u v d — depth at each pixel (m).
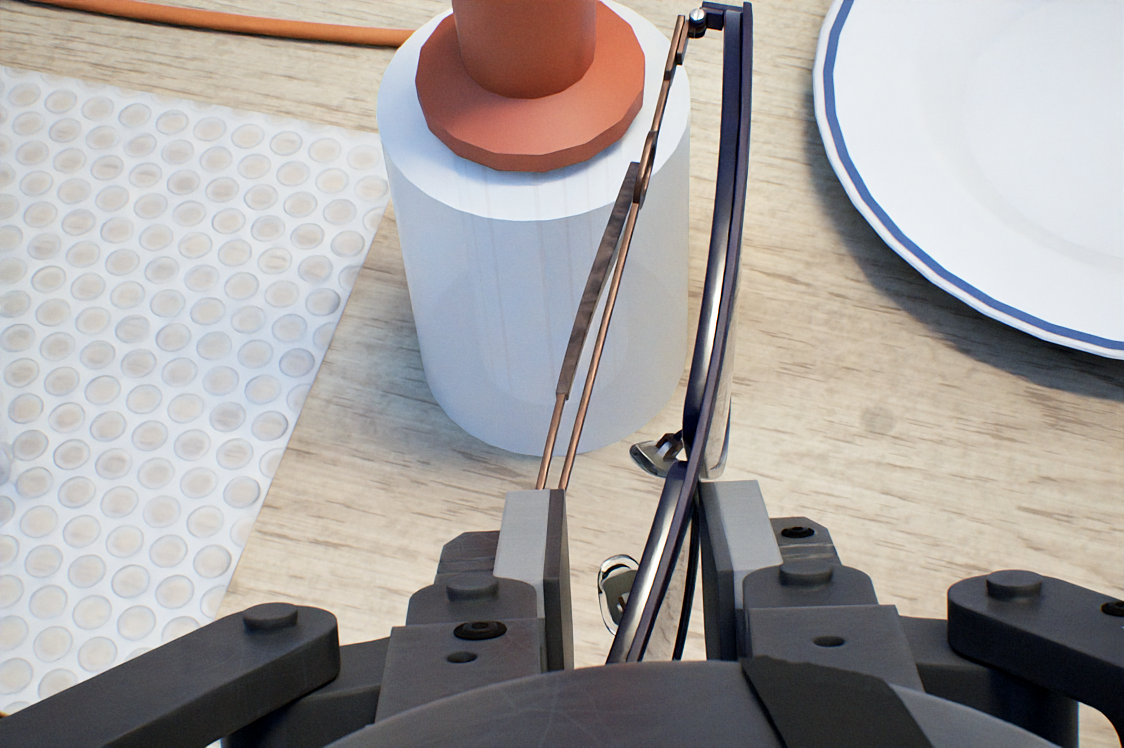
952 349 0.521
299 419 0.518
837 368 0.519
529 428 0.497
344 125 0.577
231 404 0.522
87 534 0.501
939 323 0.526
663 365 0.499
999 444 0.503
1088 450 0.501
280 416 0.519
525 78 0.418
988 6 0.578
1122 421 0.505
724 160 0.231
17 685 0.478
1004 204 0.539
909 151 0.539
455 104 0.428
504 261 0.439
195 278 0.547
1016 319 0.504
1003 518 0.491
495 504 0.500
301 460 0.511
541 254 0.436
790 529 0.214
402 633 0.159
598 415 0.495
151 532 0.501
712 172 0.560
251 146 0.574
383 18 0.601
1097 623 0.167
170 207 0.562
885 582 0.482
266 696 0.169
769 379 0.518
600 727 0.085
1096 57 0.571
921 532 0.490
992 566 0.483
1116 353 0.496
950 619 0.176
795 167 0.559
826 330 0.526
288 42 0.597
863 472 0.500
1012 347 0.520
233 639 0.175
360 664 0.181
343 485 0.506
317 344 0.532
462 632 0.158
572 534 0.494
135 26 0.605
